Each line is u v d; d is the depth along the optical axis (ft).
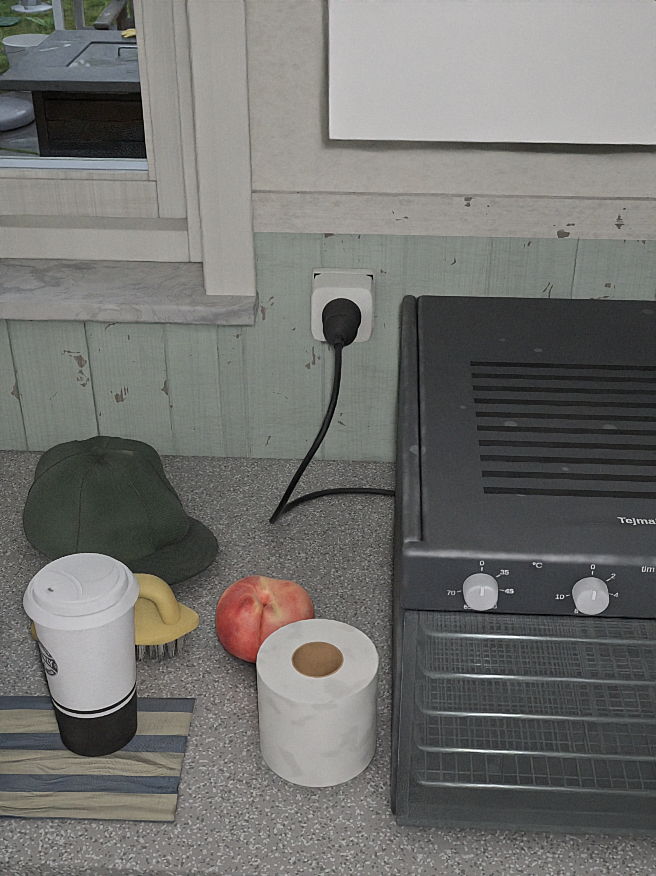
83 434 4.688
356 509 4.333
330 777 3.165
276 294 4.302
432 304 3.605
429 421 2.984
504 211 4.045
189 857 2.982
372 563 4.048
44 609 2.998
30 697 3.470
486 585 2.490
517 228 4.076
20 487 4.460
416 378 3.197
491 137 2.830
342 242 4.173
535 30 2.689
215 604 3.856
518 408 3.043
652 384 3.157
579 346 3.355
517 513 2.629
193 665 3.601
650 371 3.222
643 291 4.210
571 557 2.496
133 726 3.302
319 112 3.929
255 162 4.037
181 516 4.053
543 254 4.154
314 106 3.919
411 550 2.514
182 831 3.053
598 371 3.222
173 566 3.923
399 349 4.395
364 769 3.237
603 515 2.622
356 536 4.186
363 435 4.614
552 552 2.504
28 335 4.455
